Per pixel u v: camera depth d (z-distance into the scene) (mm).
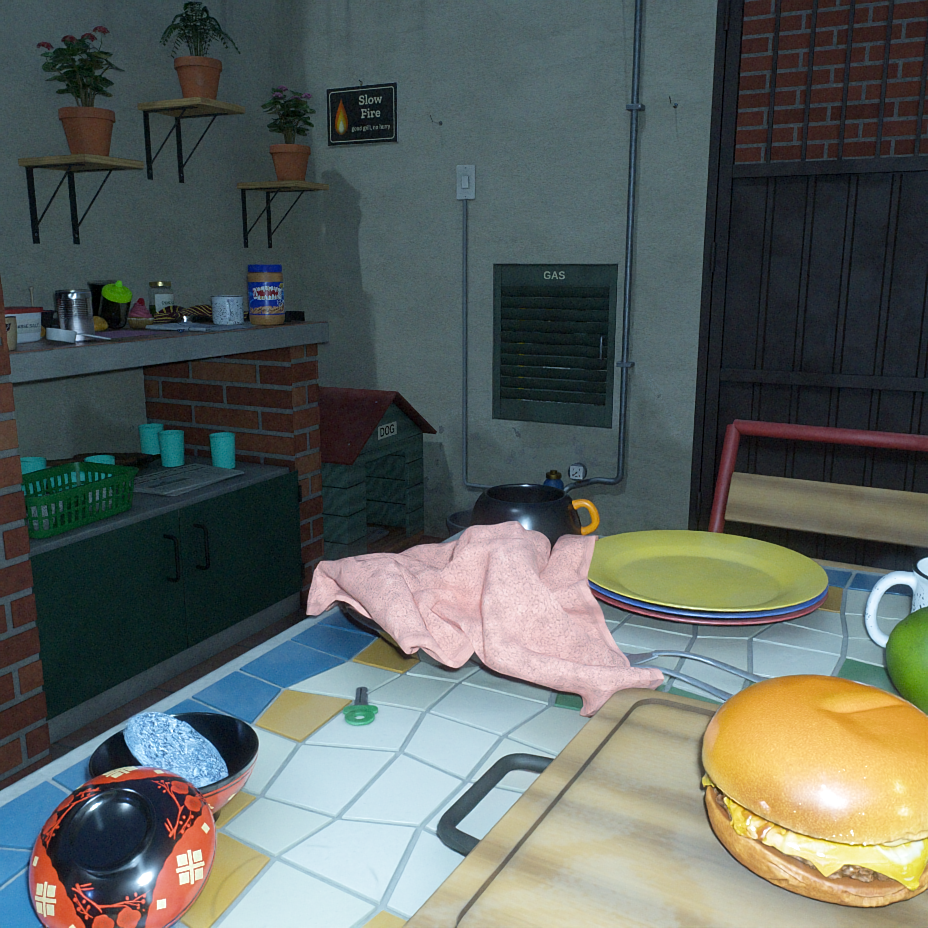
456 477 3462
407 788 528
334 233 3495
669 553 893
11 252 2472
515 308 3438
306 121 3183
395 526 3522
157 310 2788
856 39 3682
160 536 2242
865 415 2802
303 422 2724
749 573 841
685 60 2814
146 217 2878
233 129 3186
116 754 506
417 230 3335
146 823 413
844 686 428
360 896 440
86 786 435
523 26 3017
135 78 2786
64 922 397
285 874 453
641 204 2958
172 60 2909
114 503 2199
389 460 3474
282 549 2684
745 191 2832
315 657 702
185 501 2355
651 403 3070
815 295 2800
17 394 2531
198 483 2482
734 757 402
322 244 3528
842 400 2823
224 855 468
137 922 398
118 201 2775
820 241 2764
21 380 1825
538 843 432
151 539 2216
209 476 2559
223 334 2332
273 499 2623
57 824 419
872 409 2784
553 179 3072
